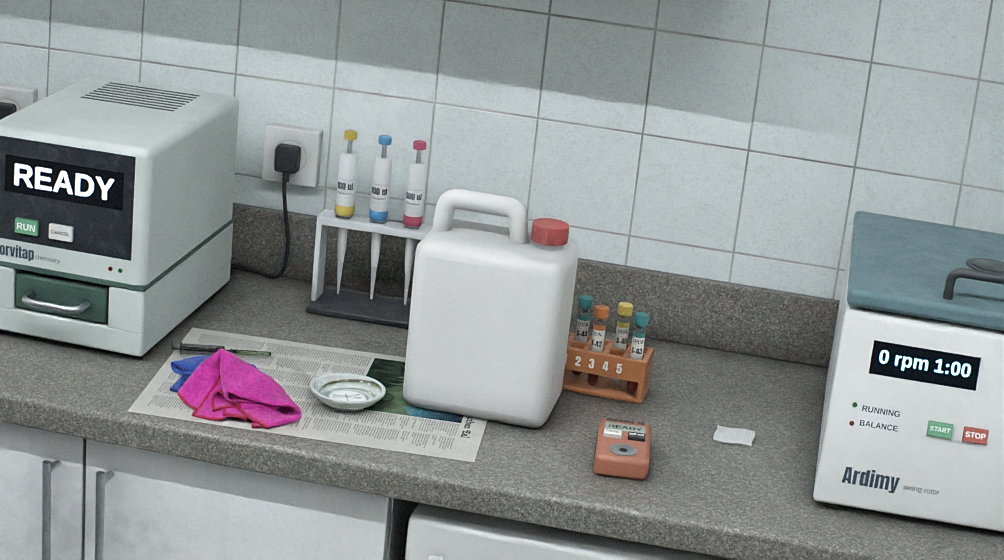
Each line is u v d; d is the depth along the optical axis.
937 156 2.610
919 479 2.221
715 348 2.743
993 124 2.580
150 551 2.380
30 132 2.408
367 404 2.376
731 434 2.439
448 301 2.360
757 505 2.252
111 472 2.352
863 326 2.234
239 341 2.578
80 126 2.450
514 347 2.359
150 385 2.401
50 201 2.425
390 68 2.730
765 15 2.599
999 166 2.597
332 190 2.805
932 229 2.508
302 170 2.781
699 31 2.624
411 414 2.404
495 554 2.270
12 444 2.374
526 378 2.368
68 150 2.397
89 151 2.391
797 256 2.695
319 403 2.406
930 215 2.638
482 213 2.770
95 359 2.464
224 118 2.630
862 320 2.234
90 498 2.374
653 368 2.647
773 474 2.343
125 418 2.303
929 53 2.569
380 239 2.703
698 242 2.718
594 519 2.215
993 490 2.207
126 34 2.794
